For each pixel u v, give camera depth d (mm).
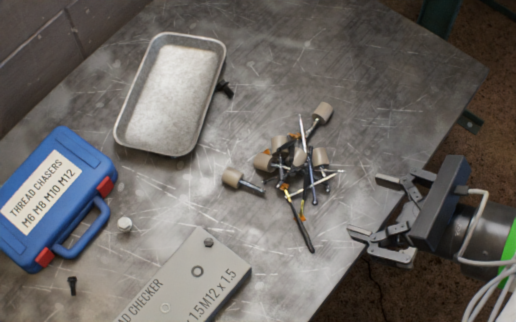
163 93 948
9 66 868
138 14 1048
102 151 911
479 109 2017
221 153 910
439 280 1721
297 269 822
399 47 1012
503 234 618
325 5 1057
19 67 891
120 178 889
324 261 828
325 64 992
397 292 1706
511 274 536
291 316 790
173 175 892
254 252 834
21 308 788
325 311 1681
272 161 874
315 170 878
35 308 789
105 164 844
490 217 637
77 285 807
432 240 627
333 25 1034
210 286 779
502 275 529
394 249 1771
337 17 1043
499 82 2076
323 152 881
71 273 816
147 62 962
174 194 877
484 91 2055
